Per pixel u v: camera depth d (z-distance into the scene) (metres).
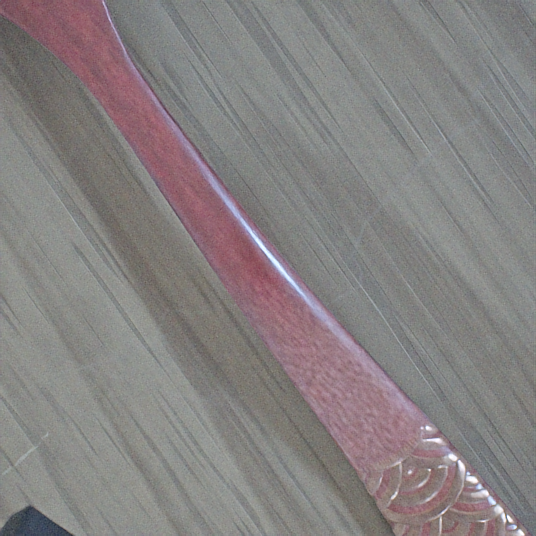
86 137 0.214
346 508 0.217
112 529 0.222
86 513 0.223
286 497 0.218
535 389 0.210
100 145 0.214
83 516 0.223
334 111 0.209
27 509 0.076
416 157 0.208
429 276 0.210
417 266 0.210
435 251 0.209
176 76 0.211
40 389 0.221
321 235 0.211
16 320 0.220
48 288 0.218
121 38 0.200
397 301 0.211
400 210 0.209
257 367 0.215
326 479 0.216
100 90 0.200
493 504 0.208
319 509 0.217
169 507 0.220
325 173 0.210
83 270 0.217
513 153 0.206
